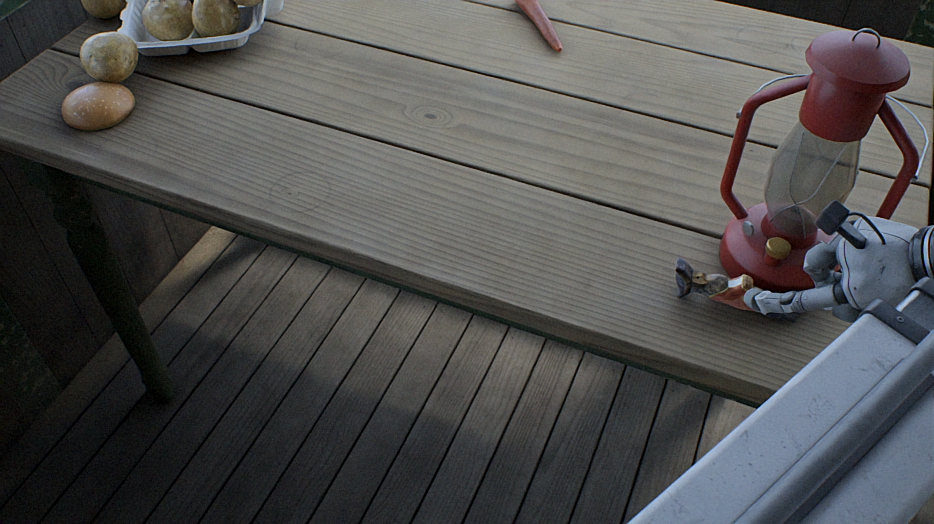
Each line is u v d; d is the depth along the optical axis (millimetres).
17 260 1444
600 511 1486
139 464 1546
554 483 1524
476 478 1530
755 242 860
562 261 908
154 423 1608
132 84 1138
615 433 1598
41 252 1493
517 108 1102
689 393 1662
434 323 1785
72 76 1151
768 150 1043
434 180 1000
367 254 914
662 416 1625
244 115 1089
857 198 982
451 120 1083
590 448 1575
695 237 934
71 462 1547
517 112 1096
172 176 1003
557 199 977
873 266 681
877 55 691
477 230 941
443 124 1077
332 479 1530
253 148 1041
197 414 1623
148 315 1797
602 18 1263
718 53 1197
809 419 444
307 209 964
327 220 951
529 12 1243
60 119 1082
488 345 1745
